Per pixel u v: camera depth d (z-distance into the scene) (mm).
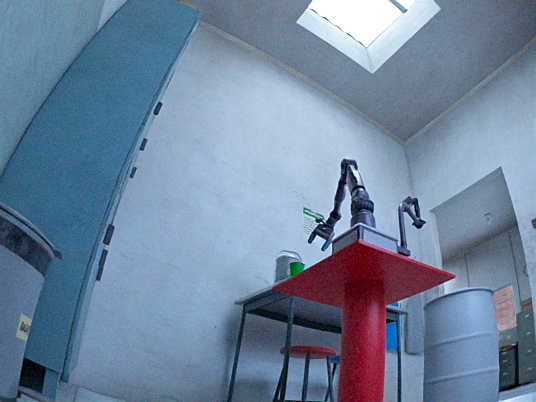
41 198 813
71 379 1294
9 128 717
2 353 401
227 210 2308
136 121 1109
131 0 1368
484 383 1202
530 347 3672
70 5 758
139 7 1374
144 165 2112
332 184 3009
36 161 843
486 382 1204
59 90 980
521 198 2355
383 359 953
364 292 1065
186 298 1878
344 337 1028
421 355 2678
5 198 740
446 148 3458
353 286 1098
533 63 2454
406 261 956
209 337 1838
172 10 1485
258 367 1898
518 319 4154
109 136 1026
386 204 3341
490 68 2949
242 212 2366
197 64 2794
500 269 5450
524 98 2535
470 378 1244
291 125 3073
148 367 1565
